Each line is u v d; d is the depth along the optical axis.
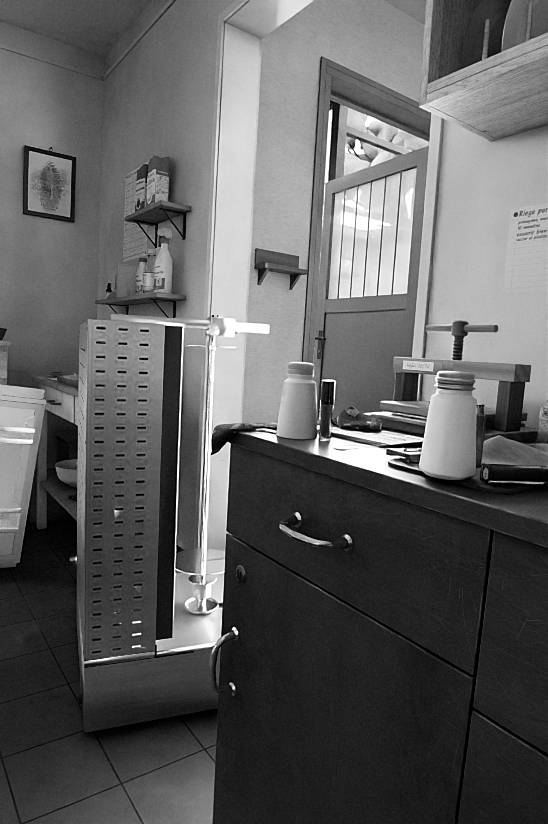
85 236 2.951
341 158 3.707
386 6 2.301
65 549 2.379
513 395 0.851
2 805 1.045
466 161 1.102
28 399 2.050
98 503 1.178
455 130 1.121
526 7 0.816
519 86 0.832
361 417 0.878
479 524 0.487
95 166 2.932
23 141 2.712
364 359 3.282
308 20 2.082
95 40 2.726
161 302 2.329
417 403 0.984
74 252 2.928
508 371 0.843
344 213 3.417
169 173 2.244
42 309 2.871
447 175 1.140
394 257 3.048
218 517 2.111
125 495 1.197
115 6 2.433
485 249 1.073
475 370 0.891
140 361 1.172
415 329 1.205
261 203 2.066
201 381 2.023
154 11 2.347
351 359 3.382
